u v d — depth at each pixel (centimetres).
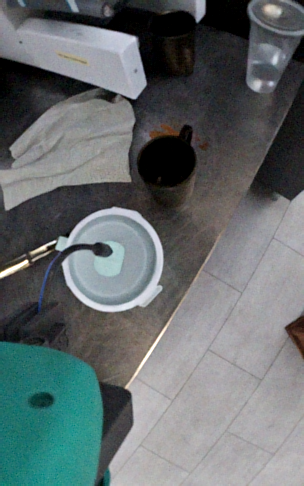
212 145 45.4
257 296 122.4
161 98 48.2
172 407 120.4
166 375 123.2
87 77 44.0
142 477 116.2
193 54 44.3
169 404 120.8
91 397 5.6
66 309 45.0
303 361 114.4
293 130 71.1
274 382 115.1
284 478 105.1
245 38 51.0
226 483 109.6
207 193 44.3
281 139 78.5
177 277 43.1
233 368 119.2
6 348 6.7
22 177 47.4
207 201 44.1
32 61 47.0
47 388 5.2
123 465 118.8
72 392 5.3
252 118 45.1
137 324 42.9
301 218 124.2
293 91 44.7
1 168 51.3
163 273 43.5
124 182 46.7
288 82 45.1
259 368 117.3
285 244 123.8
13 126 52.6
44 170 47.1
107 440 6.4
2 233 49.0
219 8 46.5
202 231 43.6
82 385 5.7
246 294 123.4
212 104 46.6
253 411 114.4
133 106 48.8
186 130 36.6
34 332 11.1
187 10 42.6
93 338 43.6
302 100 58.5
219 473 111.2
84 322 44.2
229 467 111.1
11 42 42.4
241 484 108.3
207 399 118.6
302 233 123.2
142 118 48.1
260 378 116.5
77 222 46.9
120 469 118.6
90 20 35.0
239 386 117.4
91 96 50.4
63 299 45.3
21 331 10.8
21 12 36.1
